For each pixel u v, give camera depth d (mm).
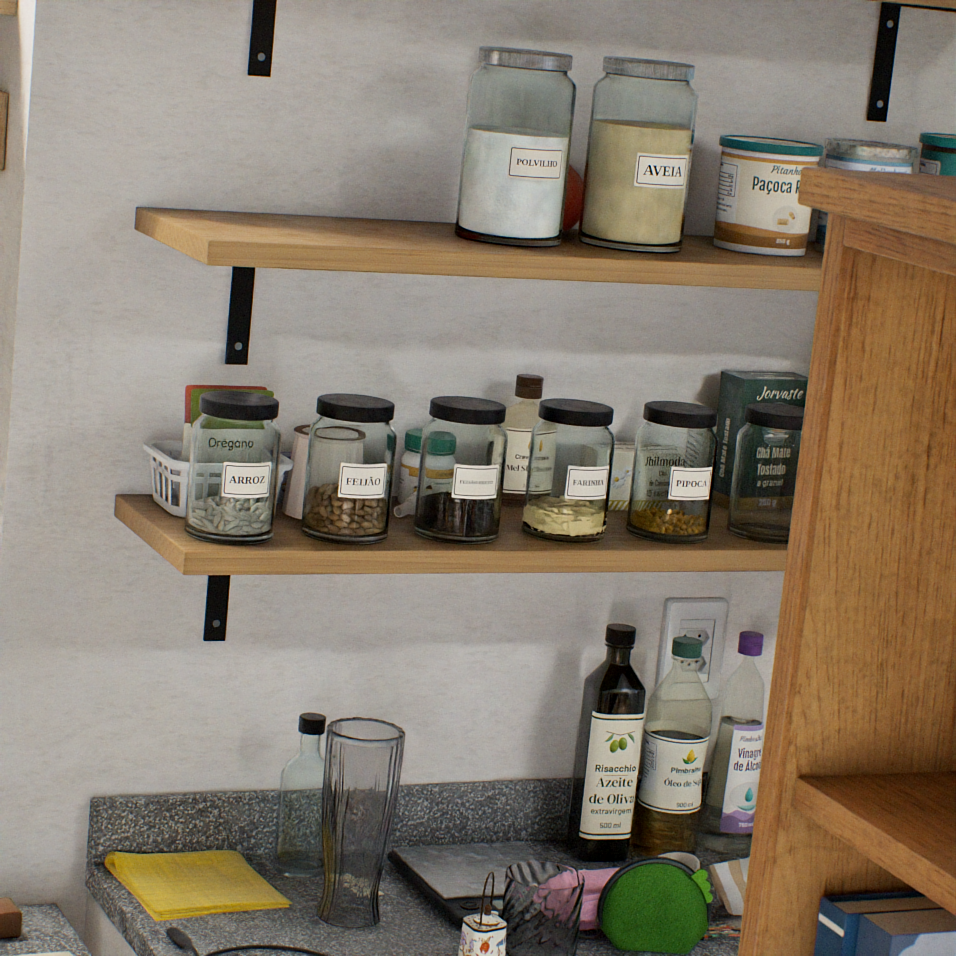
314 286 2819
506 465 2892
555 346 2946
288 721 2918
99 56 2674
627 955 2732
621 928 2734
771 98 2985
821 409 1411
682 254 2773
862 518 1436
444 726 2996
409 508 2799
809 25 2984
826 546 1431
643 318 2982
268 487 2607
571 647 3038
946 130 3085
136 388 2765
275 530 2683
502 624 2996
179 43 2703
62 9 2649
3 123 2731
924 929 1432
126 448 2775
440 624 2965
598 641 3050
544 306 2930
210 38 2715
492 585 2980
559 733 3057
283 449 2845
